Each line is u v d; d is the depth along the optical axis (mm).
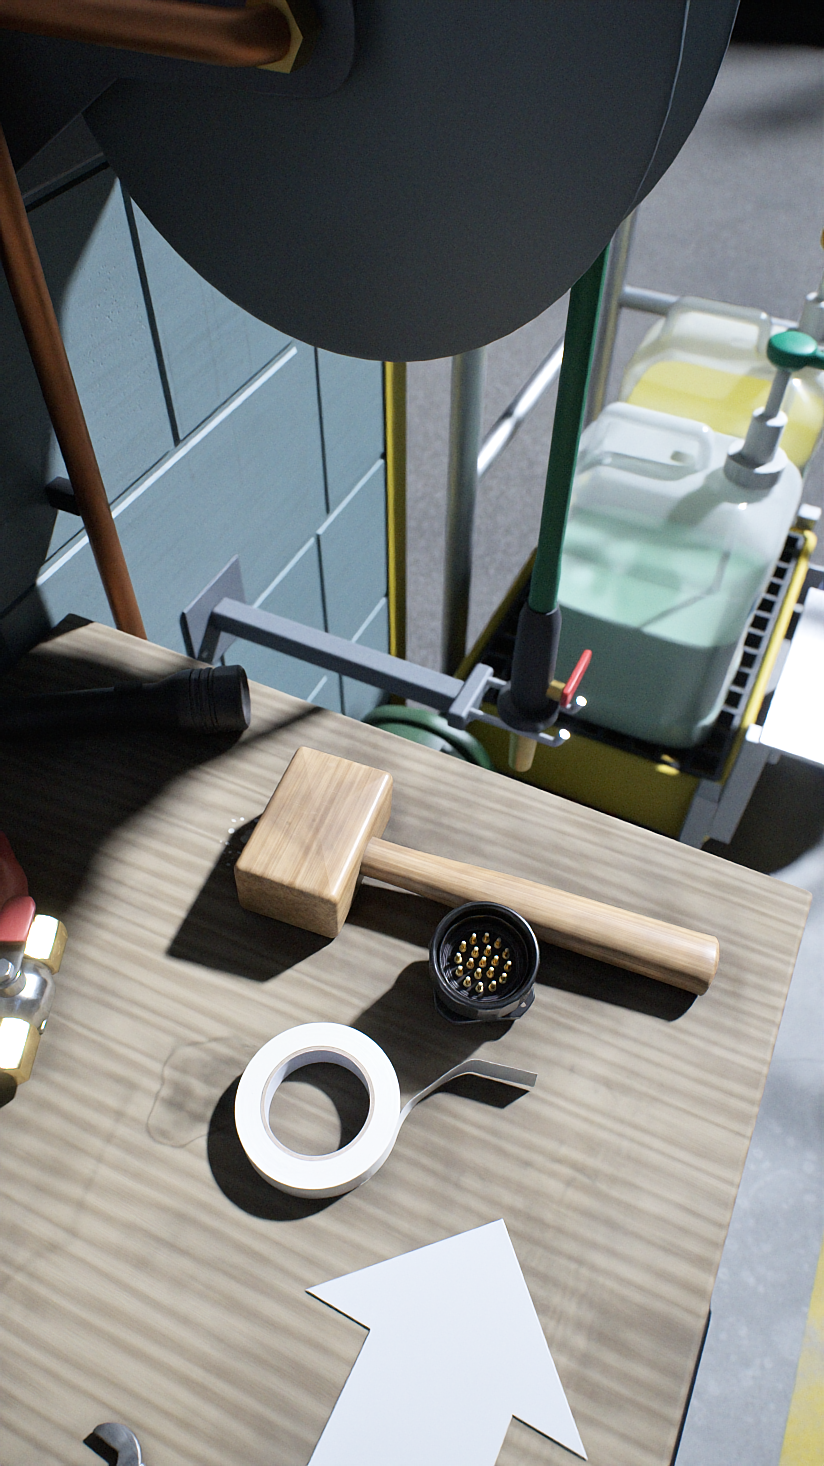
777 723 1180
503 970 516
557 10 396
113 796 624
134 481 768
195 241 552
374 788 571
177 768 639
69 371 597
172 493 815
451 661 1572
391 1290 444
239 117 488
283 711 671
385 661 884
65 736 656
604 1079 508
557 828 609
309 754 585
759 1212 1261
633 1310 440
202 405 811
